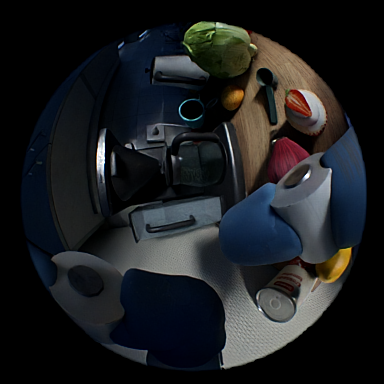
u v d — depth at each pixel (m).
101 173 0.142
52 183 0.104
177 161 0.210
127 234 0.406
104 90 0.236
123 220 0.479
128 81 0.315
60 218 0.131
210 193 0.343
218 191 0.293
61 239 0.114
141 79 0.342
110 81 0.257
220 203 0.267
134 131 0.426
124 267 0.214
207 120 0.343
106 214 0.149
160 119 0.456
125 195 0.197
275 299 0.058
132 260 0.248
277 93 0.085
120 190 0.178
